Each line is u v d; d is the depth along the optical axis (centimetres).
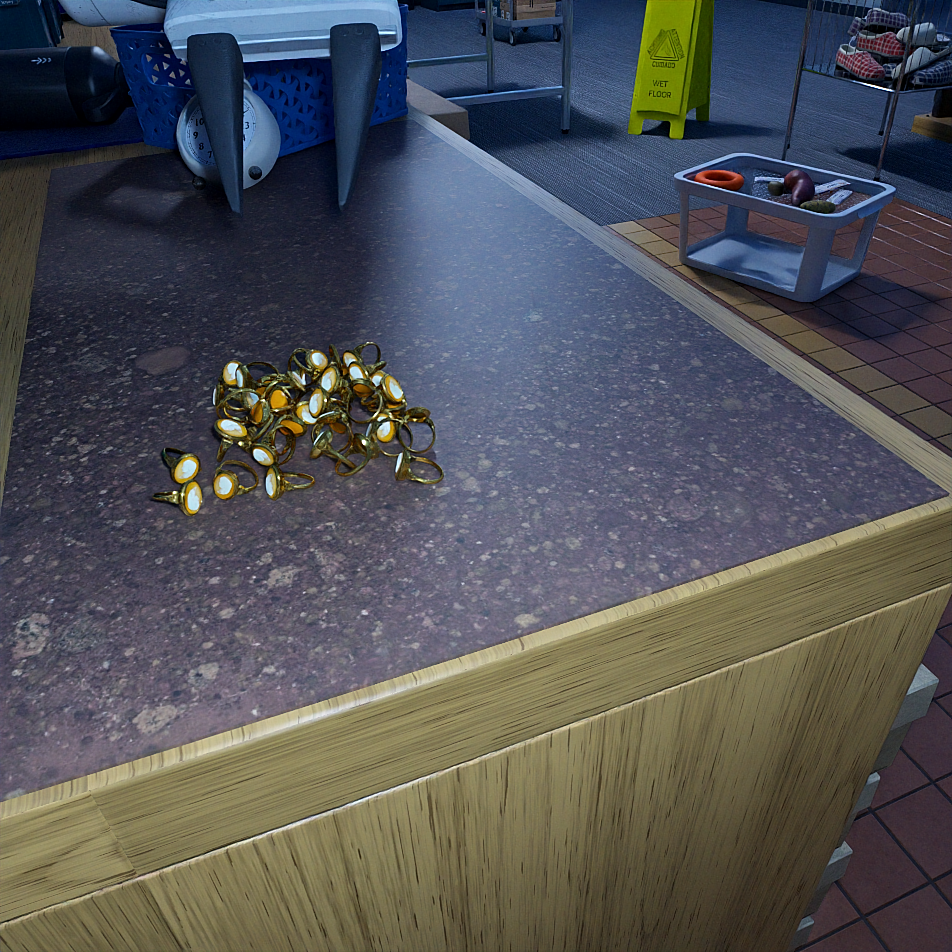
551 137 390.7
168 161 83.1
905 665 42.1
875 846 104.1
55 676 28.7
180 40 47.2
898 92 302.4
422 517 35.2
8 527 35.6
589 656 31.0
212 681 28.3
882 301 234.2
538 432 40.3
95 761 25.8
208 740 26.6
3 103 90.8
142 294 55.7
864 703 42.8
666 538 33.6
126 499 37.0
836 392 42.8
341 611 30.9
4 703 27.8
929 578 37.7
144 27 84.5
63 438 41.3
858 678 40.9
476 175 75.1
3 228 69.0
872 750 46.9
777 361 45.6
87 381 46.0
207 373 46.3
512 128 407.1
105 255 62.0
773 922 58.1
